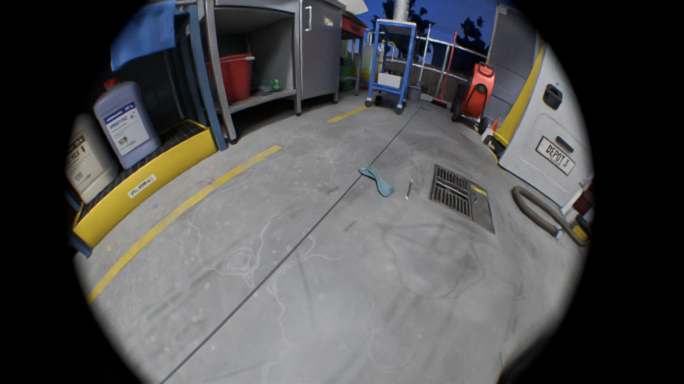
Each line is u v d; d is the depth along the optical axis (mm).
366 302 276
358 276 317
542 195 562
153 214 386
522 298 207
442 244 368
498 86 1239
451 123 1315
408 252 356
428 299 270
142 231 329
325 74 1010
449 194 516
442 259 336
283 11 513
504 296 231
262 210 437
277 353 198
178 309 213
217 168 583
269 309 257
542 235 342
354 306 271
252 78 1051
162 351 131
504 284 254
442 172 627
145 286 219
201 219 397
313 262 338
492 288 256
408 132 925
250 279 297
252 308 254
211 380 129
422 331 222
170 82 547
